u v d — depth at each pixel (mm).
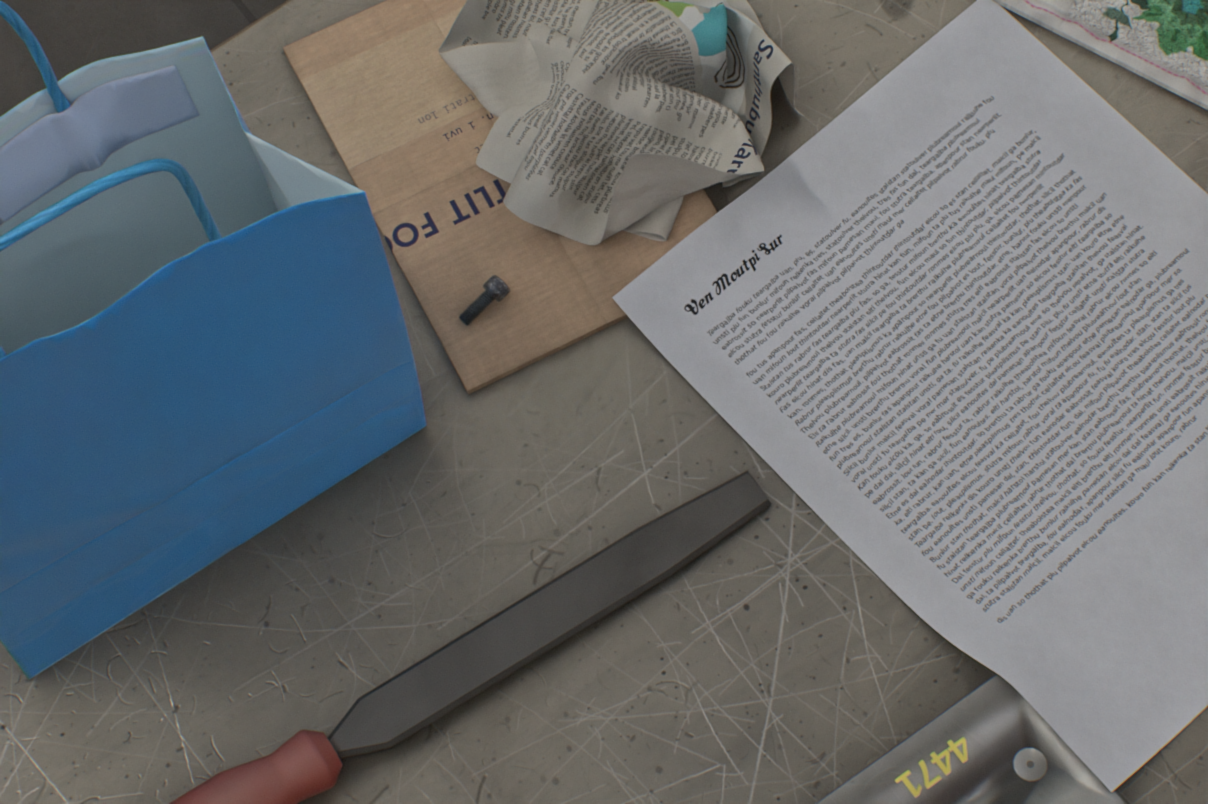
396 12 1147
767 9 1150
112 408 910
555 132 1075
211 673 1035
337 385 994
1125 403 1075
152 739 1025
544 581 1049
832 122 1127
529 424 1075
